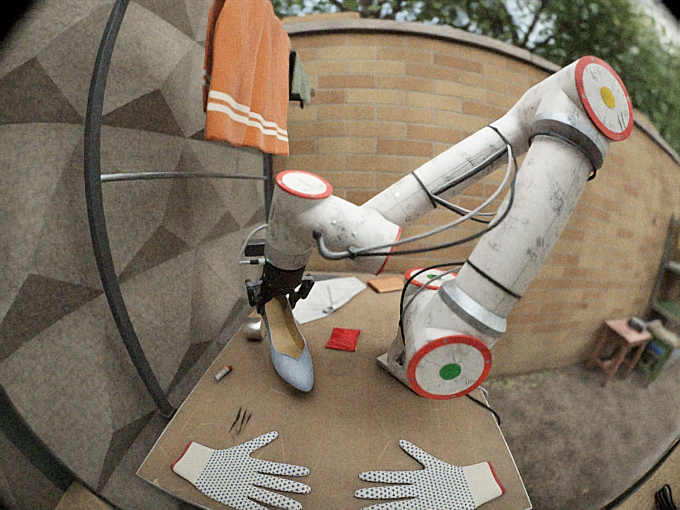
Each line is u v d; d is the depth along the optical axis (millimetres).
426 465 287
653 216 837
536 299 1146
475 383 285
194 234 574
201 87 462
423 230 1064
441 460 295
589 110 142
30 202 125
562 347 1259
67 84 117
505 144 309
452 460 292
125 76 224
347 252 301
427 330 300
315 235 309
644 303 1087
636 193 821
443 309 290
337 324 701
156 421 380
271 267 383
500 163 333
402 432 357
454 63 769
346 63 814
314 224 307
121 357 318
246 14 206
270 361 534
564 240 1012
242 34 209
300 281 436
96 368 248
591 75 121
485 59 736
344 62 812
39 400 120
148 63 254
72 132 172
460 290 285
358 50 785
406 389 456
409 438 344
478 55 733
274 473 274
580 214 948
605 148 157
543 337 1234
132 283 366
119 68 203
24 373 109
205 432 327
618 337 977
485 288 261
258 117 357
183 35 320
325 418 389
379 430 363
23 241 120
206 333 624
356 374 503
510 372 1342
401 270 1138
